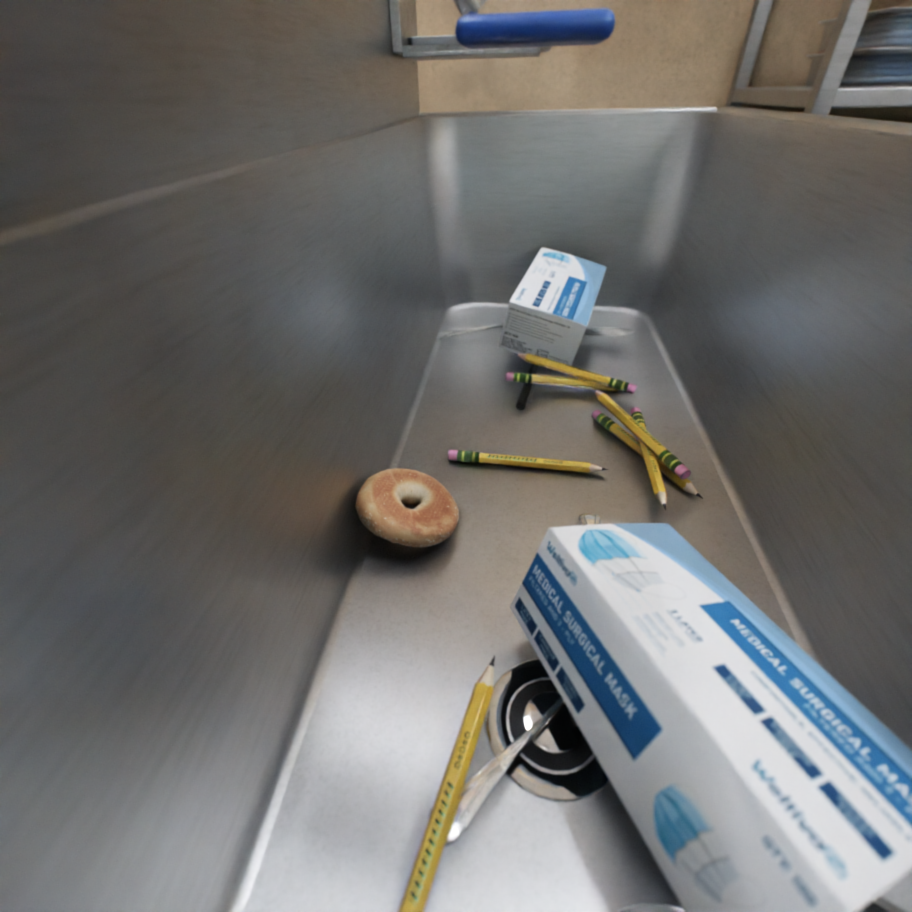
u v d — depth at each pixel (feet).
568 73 3.129
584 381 1.891
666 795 0.655
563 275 2.141
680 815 0.635
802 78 3.003
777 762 0.588
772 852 0.531
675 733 0.646
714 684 0.671
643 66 3.060
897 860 0.522
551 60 3.099
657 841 0.666
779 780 0.568
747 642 0.769
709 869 0.597
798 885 0.507
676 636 0.735
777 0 2.803
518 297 1.966
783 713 0.658
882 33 2.197
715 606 0.829
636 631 0.724
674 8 2.877
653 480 1.400
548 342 2.009
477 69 3.175
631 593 0.796
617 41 3.001
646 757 0.687
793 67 2.976
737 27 2.895
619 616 0.744
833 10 2.799
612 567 0.844
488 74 3.185
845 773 0.601
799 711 0.670
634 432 1.544
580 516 1.355
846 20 1.970
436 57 1.846
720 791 0.586
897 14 2.249
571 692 0.835
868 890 0.488
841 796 0.571
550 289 2.041
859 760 0.626
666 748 0.658
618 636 0.743
